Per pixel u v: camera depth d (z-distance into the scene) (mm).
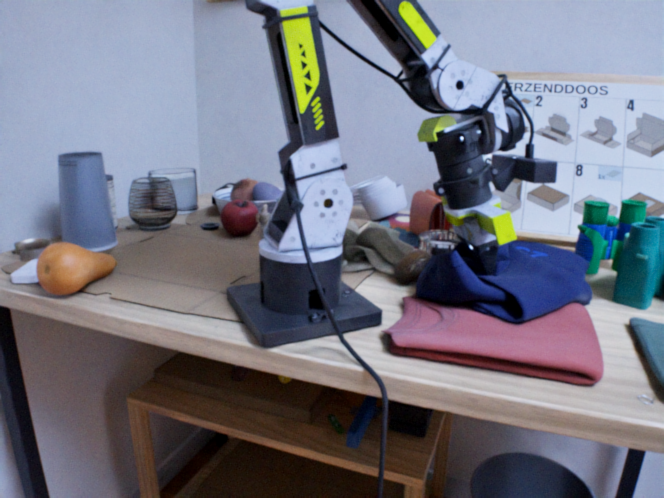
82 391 1031
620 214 741
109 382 1103
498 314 555
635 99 866
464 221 624
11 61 802
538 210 879
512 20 970
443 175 617
